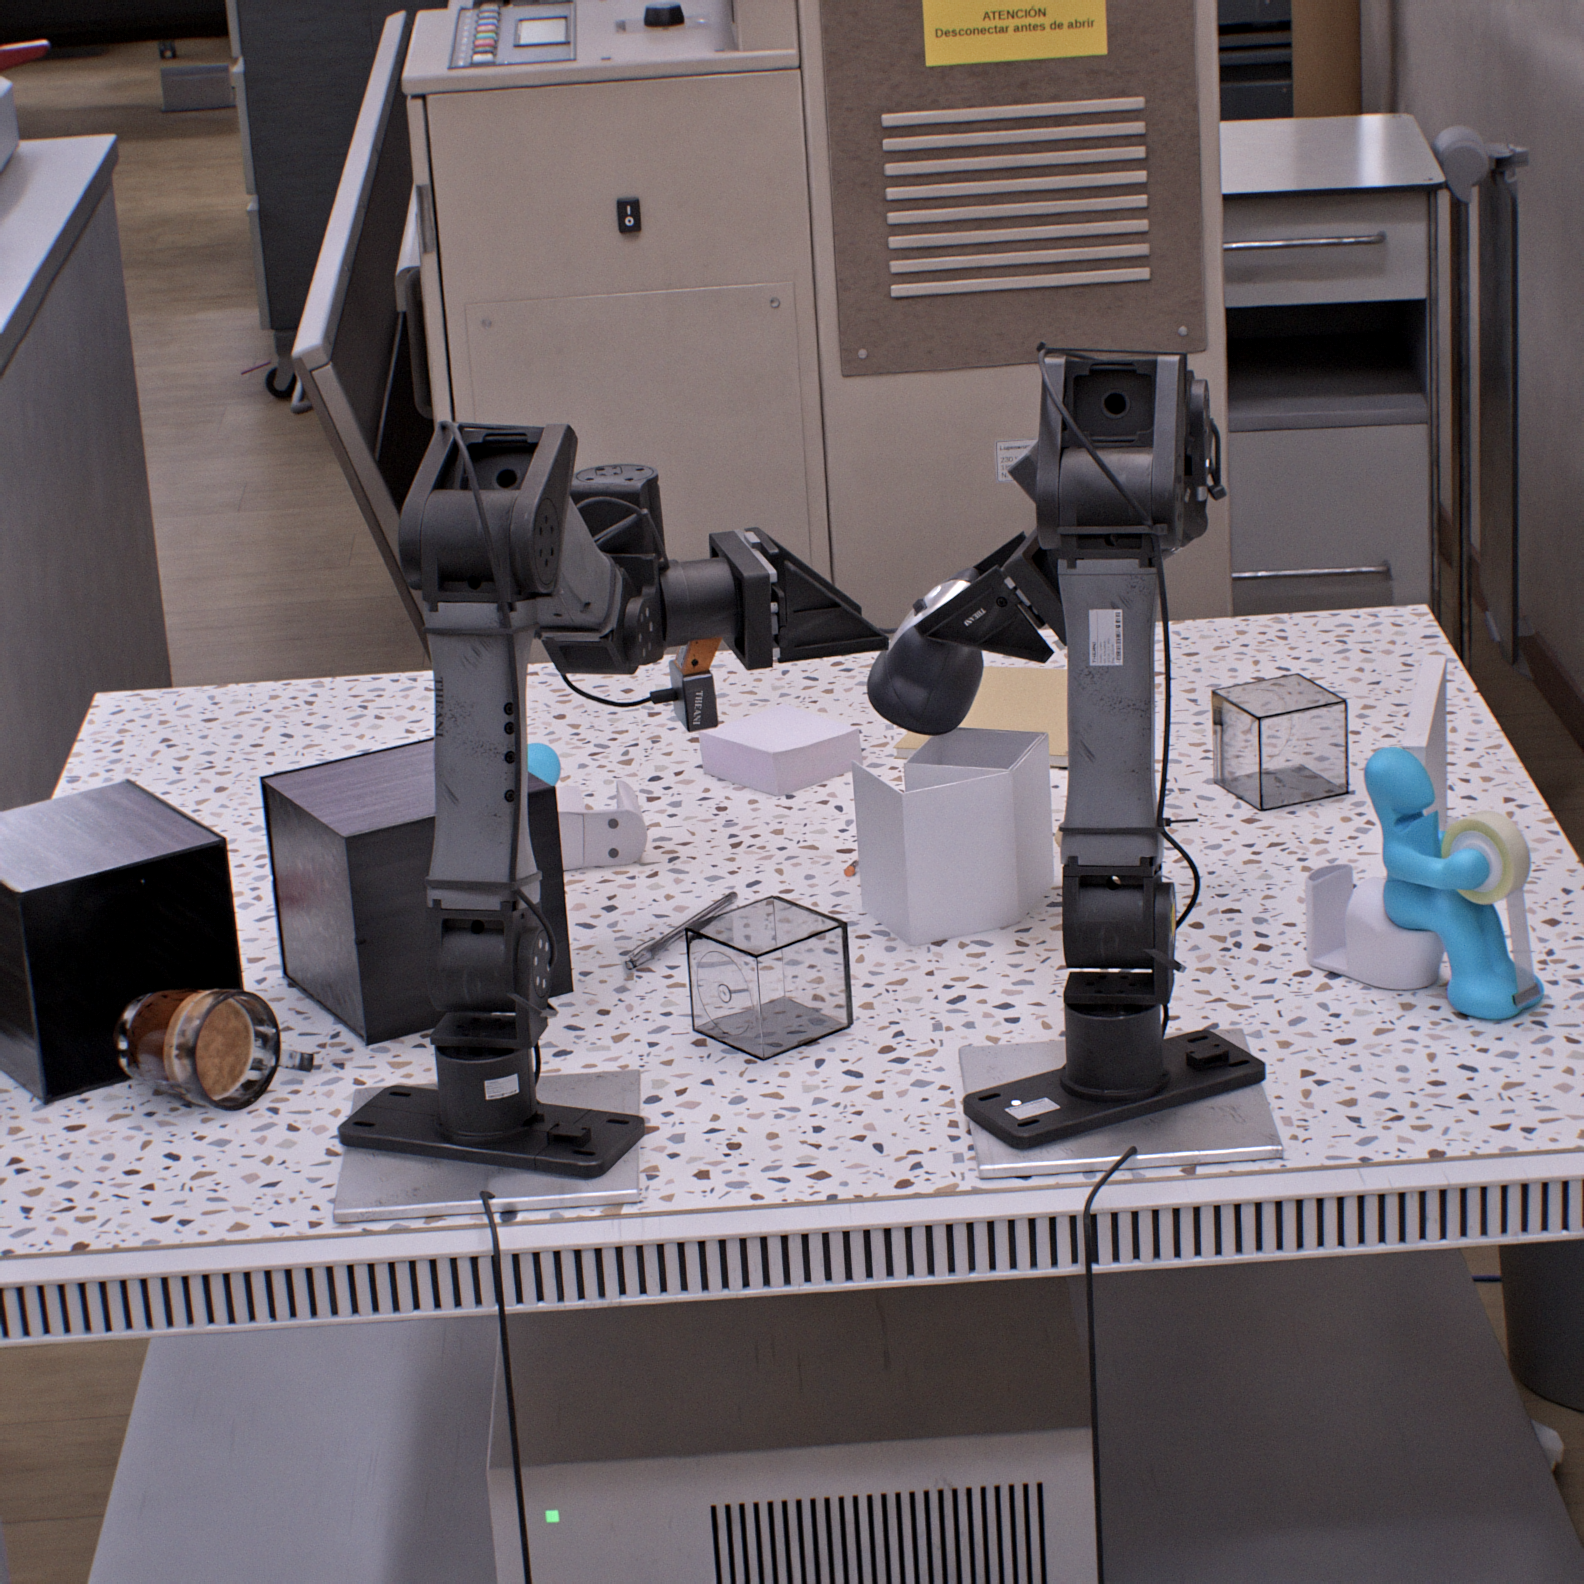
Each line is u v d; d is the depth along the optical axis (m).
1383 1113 2.531
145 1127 2.622
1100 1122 2.513
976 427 3.663
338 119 7.443
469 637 2.482
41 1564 3.588
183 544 6.700
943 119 3.558
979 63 3.547
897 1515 2.842
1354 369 4.906
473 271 3.587
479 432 2.554
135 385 5.354
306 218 7.503
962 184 3.579
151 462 7.220
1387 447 4.735
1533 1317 3.685
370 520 4.057
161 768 3.297
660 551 2.784
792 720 3.210
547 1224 2.458
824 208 3.586
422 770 2.793
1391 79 6.390
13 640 4.203
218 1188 2.527
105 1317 2.441
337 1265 2.432
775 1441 2.832
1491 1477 3.125
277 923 2.835
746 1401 2.889
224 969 2.742
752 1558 2.850
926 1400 2.875
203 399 7.641
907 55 3.540
